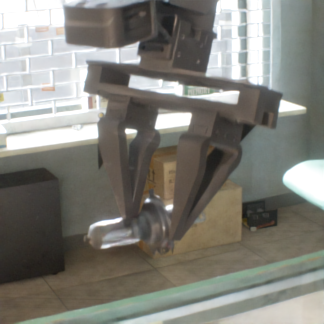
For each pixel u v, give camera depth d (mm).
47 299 2895
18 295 2930
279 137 3728
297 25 3617
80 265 3203
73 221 3340
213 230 3339
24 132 3078
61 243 3084
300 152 3809
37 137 2993
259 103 481
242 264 3176
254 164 3699
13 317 2752
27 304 2854
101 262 3231
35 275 3066
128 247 3384
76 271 3145
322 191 2647
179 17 499
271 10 3439
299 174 2817
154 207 535
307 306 2784
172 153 3294
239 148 527
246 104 484
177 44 502
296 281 855
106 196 3383
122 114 540
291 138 3762
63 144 2919
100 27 440
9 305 2846
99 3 451
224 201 3325
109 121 538
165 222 528
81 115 3176
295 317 2705
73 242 3351
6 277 3010
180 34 503
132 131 3047
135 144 569
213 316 803
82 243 3373
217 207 3318
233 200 3343
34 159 3189
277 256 3242
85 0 466
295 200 3855
